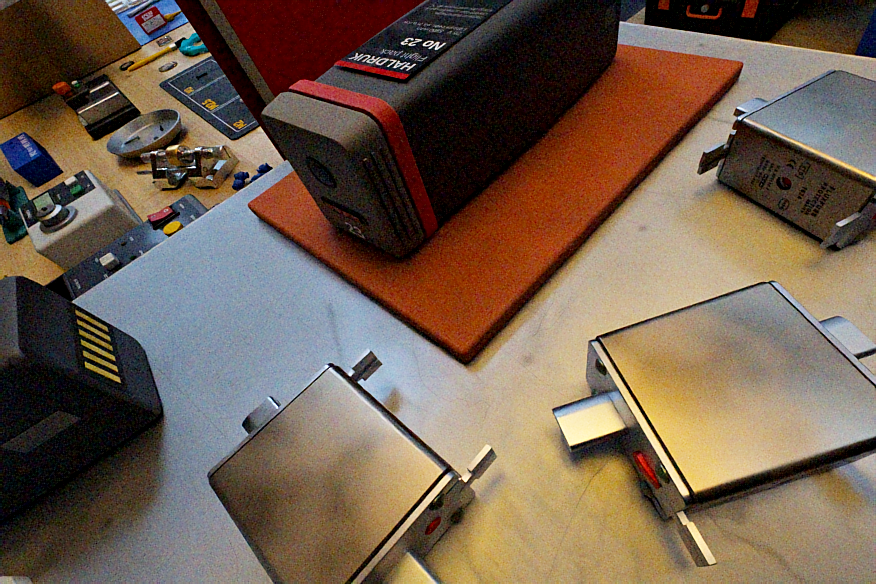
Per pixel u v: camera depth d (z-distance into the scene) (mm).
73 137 698
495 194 184
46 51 814
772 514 107
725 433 93
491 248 167
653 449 95
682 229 164
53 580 135
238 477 110
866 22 1317
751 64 214
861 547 100
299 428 115
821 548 101
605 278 158
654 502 112
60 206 440
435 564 116
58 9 795
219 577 125
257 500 106
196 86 706
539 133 197
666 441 95
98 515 145
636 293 151
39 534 146
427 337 159
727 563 103
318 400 119
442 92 142
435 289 161
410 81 139
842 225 127
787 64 208
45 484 149
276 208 213
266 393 160
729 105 199
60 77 845
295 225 201
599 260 163
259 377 165
